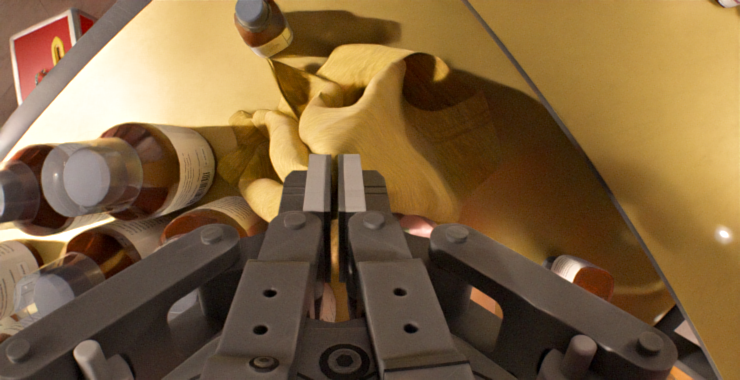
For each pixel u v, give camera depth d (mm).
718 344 307
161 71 377
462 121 383
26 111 372
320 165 140
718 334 306
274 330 73
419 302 81
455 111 381
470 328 110
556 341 87
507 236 402
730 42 289
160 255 96
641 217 295
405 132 302
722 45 289
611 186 292
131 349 83
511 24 281
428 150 347
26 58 932
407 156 244
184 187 307
